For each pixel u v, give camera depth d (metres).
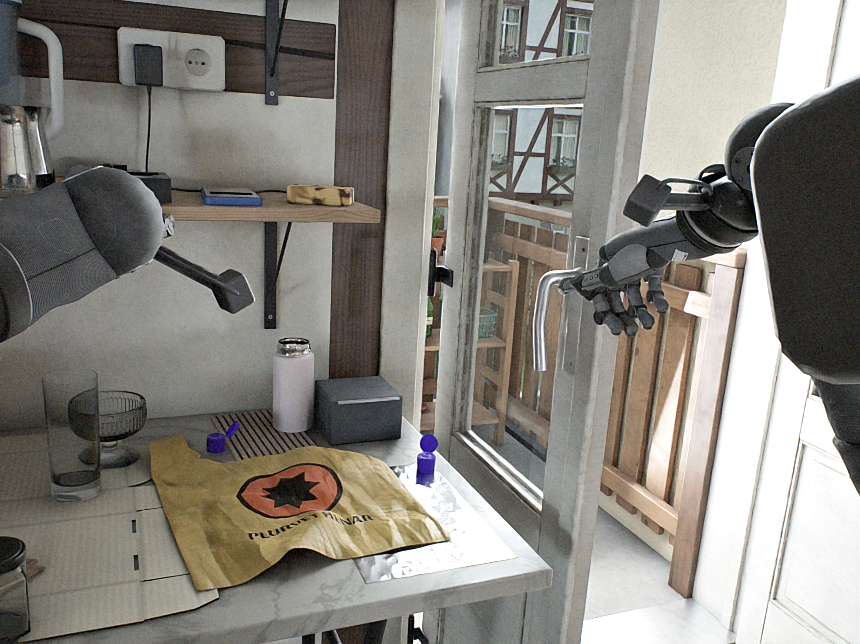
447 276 1.352
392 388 1.252
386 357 1.389
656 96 2.332
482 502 1.039
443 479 1.100
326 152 1.267
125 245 0.479
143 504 0.974
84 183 0.472
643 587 2.214
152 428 1.223
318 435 1.234
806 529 1.726
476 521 0.986
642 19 0.865
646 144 2.384
